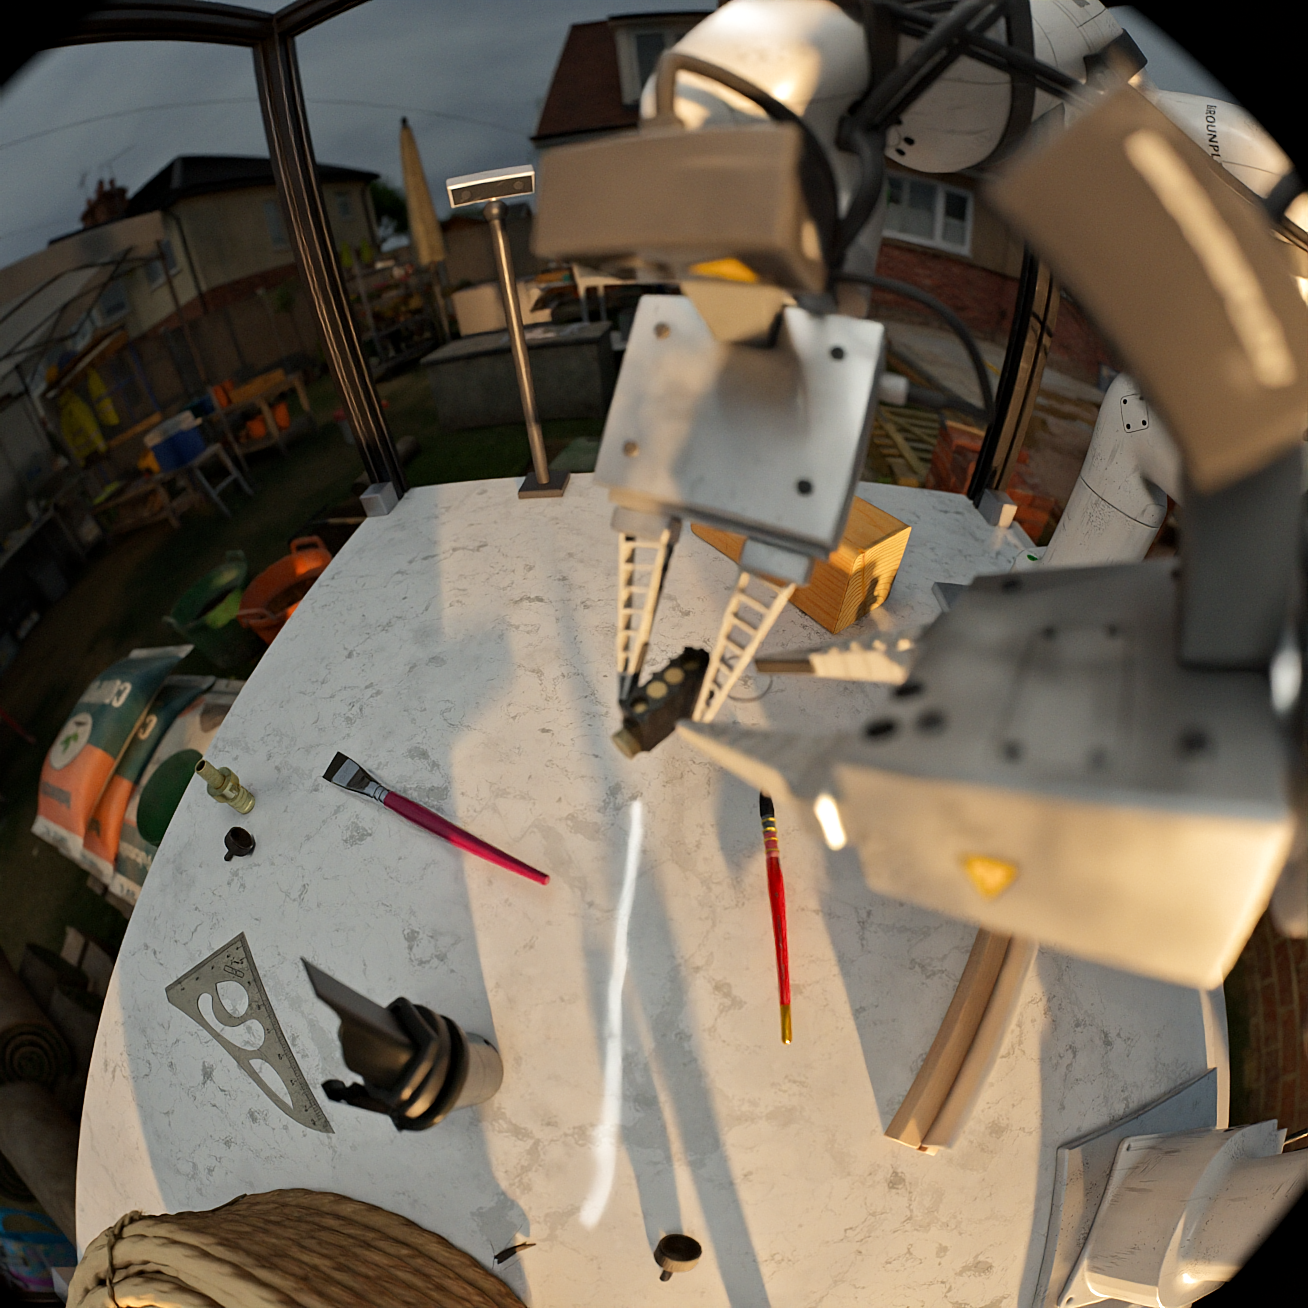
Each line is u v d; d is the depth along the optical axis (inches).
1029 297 12.58
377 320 180.19
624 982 9.99
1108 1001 7.03
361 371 20.73
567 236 3.49
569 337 96.27
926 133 3.51
